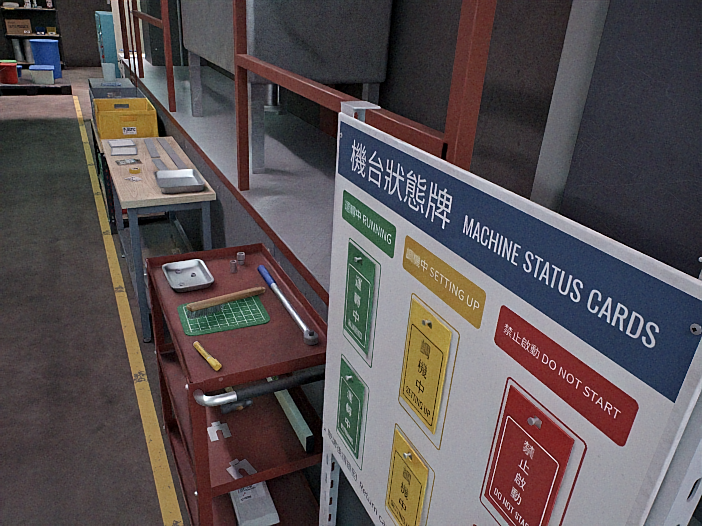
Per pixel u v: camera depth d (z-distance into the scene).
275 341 1.481
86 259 3.607
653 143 0.738
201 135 3.107
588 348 0.446
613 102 0.783
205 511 1.433
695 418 0.382
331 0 2.301
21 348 2.710
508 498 0.560
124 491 1.990
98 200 4.575
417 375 0.690
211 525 1.464
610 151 0.799
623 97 0.768
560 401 0.482
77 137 6.326
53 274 3.399
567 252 0.451
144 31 5.695
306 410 1.747
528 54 1.857
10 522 1.850
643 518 0.423
